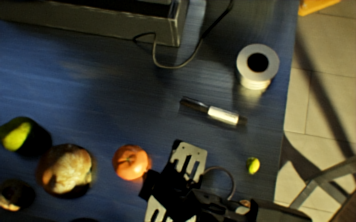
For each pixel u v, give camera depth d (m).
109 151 0.705
